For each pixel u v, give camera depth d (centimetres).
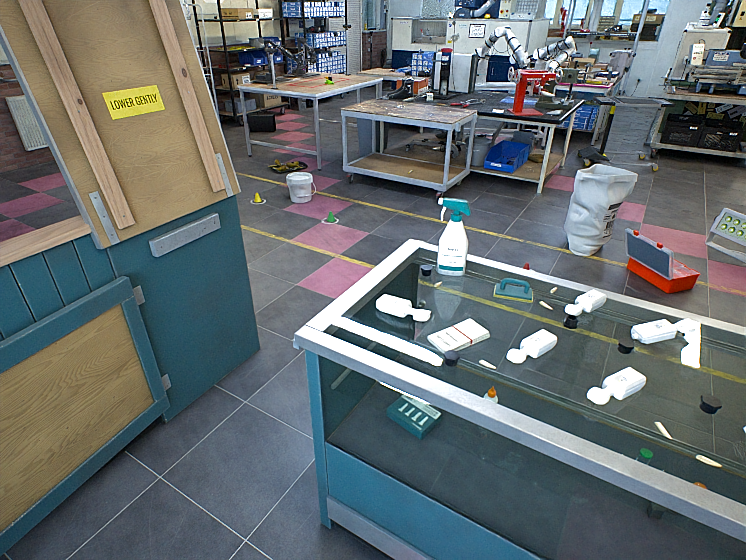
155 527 173.5
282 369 248.6
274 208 443.2
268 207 445.4
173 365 210.3
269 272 337.8
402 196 470.9
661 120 564.5
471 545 129.1
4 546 153.1
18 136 539.0
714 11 622.9
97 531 172.2
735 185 499.4
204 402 227.8
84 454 174.7
